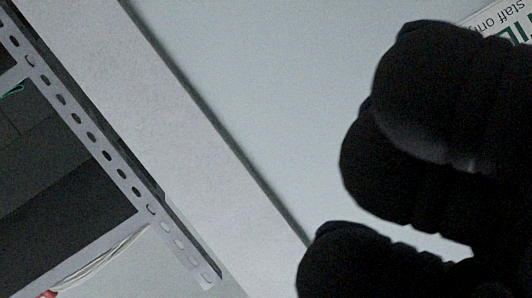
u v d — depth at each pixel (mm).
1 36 1852
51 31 1566
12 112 2337
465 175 190
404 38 177
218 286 2528
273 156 2417
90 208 2142
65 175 2381
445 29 175
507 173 170
